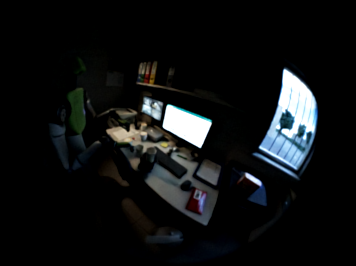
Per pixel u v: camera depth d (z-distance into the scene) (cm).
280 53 23.5
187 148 105.4
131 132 109.0
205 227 62.8
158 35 96.7
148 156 58.3
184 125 91.1
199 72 82.0
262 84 49.9
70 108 25.6
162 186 54.8
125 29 81.2
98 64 86.6
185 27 71.7
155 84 89.5
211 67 73.6
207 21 54.5
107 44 78.0
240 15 27.3
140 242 34.2
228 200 46.1
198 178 67.1
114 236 28.6
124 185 100.7
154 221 66.3
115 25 62.6
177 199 47.5
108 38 72.0
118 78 127.8
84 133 108.9
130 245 25.5
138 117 163.9
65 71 44.1
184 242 42.7
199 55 76.4
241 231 41.5
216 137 87.1
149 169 62.0
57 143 17.0
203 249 29.6
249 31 34.9
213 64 71.6
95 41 58.5
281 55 23.8
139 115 160.4
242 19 29.9
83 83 80.7
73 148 36.6
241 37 44.3
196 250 29.5
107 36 68.1
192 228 62.4
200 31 65.0
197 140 85.9
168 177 63.4
